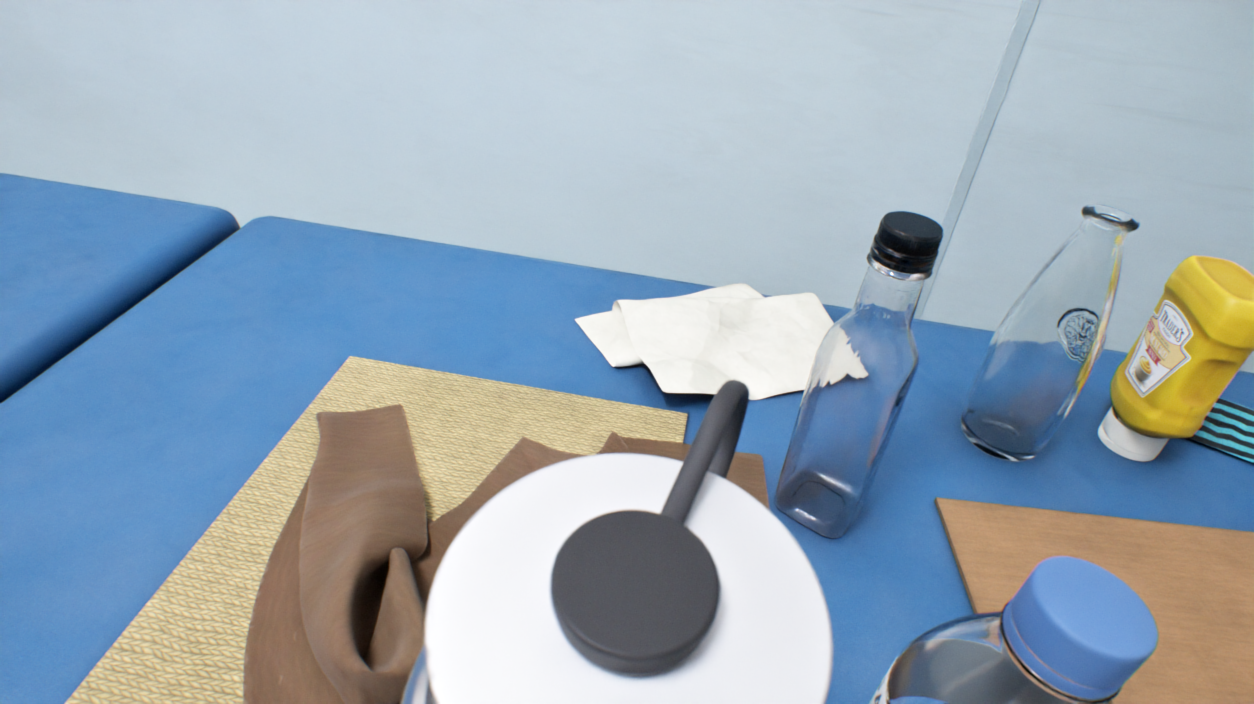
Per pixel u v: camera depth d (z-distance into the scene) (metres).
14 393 0.512
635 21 0.681
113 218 0.678
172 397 0.494
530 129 0.756
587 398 0.530
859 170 0.731
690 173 0.758
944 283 0.787
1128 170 0.694
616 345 0.577
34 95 0.816
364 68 0.744
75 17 0.758
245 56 0.755
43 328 0.543
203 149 0.825
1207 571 0.455
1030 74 0.659
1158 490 0.517
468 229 0.834
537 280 0.663
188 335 0.550
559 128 0.751
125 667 0.341
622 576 0.123
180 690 0.335
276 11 0.724
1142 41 0.631
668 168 0.758
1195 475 0.534
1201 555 0.465
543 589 0.129
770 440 0.519
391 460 0.460
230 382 0.512
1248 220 0.704
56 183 0.724
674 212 0.785
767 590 0.133
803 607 0.131
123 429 0.466
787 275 0.809
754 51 0.681
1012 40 0.643
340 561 0.366
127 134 0.828
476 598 0.126
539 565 0.132
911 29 0.652
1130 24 0.625
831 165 0.732
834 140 0.717
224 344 0.545
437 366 0.549
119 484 0.431
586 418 0.513
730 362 0.577
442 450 0.474
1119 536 0.472
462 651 0.119
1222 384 0.483
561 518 0.141
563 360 0.570
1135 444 0.533
